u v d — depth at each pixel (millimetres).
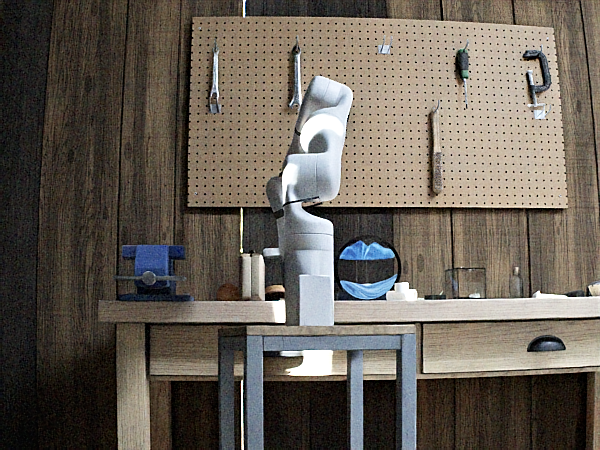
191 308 1898
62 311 2492
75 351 2480
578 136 2642
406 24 2634
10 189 2531
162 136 2576
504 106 2616
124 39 2606
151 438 2357
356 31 2622
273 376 1957
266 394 2494
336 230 2567
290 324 1537
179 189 2559
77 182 2543
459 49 2632
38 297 2494
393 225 2576
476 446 2501
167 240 2537
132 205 2545
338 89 1922
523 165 2595
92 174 2548
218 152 2553
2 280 2495
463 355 1970
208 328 1950
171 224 2544
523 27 2654
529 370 1987
